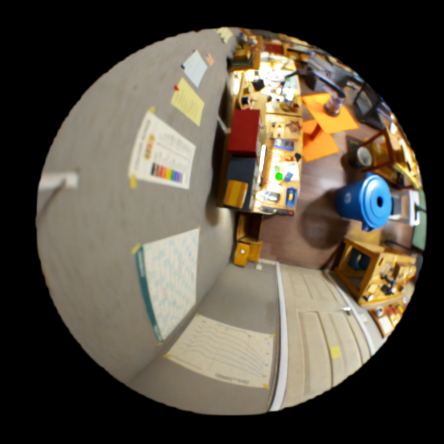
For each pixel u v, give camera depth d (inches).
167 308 20.07
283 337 24.40
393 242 43.43
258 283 51.66
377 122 30.32
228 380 12.70
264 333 26.67
